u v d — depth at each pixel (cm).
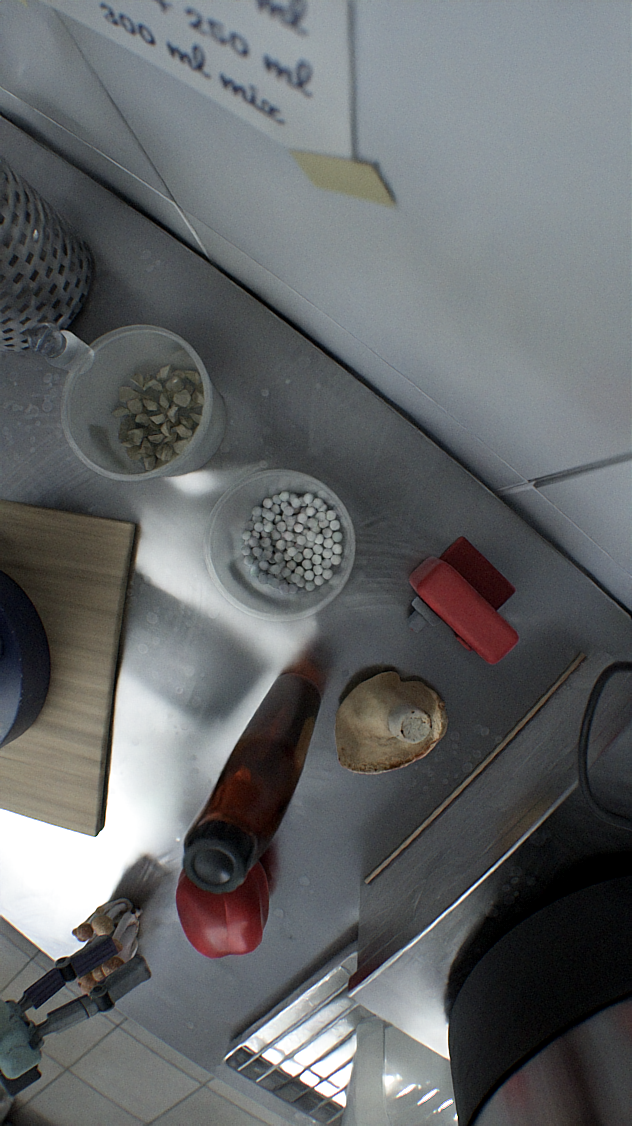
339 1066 47.2
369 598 46.9
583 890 32.5
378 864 47.9
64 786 48.1
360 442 46.4
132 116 26.5
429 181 15.4
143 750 48.6
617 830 34.1
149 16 15.7
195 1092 138.5
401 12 9.9
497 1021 27.7
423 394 38.0
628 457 23.0
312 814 48.0
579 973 26.5
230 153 23.2
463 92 11.1
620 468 23.7
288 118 16.9
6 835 50.0
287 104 16.1
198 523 47.5
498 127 11.4
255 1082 47.5
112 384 47.4
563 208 12.4
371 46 11.5
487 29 9.0
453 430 40.5
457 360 27.4
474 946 35.0
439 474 46.1
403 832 47.6
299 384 46.5
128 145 31.9
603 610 45.8
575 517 35.7
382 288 26.0
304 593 45.7
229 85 17.2
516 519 45.9
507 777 42.1
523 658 46.4
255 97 16.9
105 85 24.6
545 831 34.3
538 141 11.0
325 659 47.3
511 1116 21.7
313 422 46.6
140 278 46.9
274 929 48.7
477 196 14.5
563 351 18.8
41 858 49.8
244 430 46.9
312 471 46.7
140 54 18.8
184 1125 139.6
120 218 46.7
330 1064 48.8
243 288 49.1
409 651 46.9
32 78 30.9
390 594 46.8
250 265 39.9
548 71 9.0
